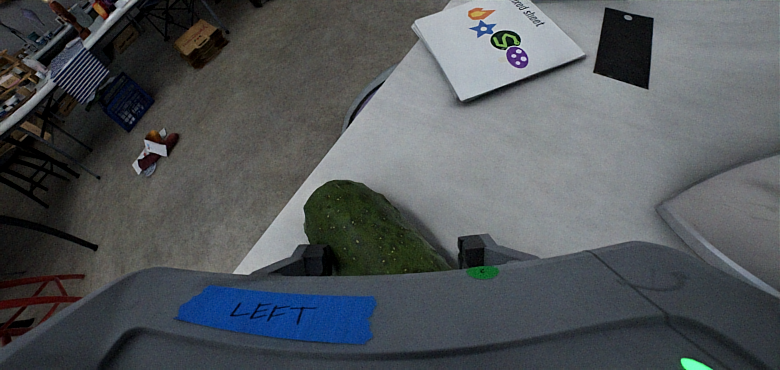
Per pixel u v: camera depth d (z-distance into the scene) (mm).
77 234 1705
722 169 137
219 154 1634
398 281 92
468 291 82
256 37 2227
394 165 214
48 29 3021
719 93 159
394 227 147
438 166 203
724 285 62
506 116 207
